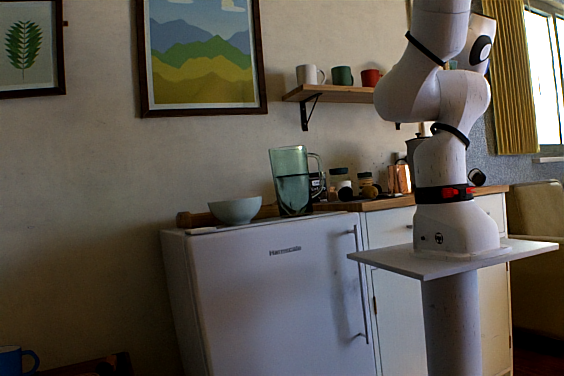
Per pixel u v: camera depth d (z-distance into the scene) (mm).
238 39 1485
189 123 1407
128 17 1256
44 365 1143
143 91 1292
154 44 1310
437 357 903
